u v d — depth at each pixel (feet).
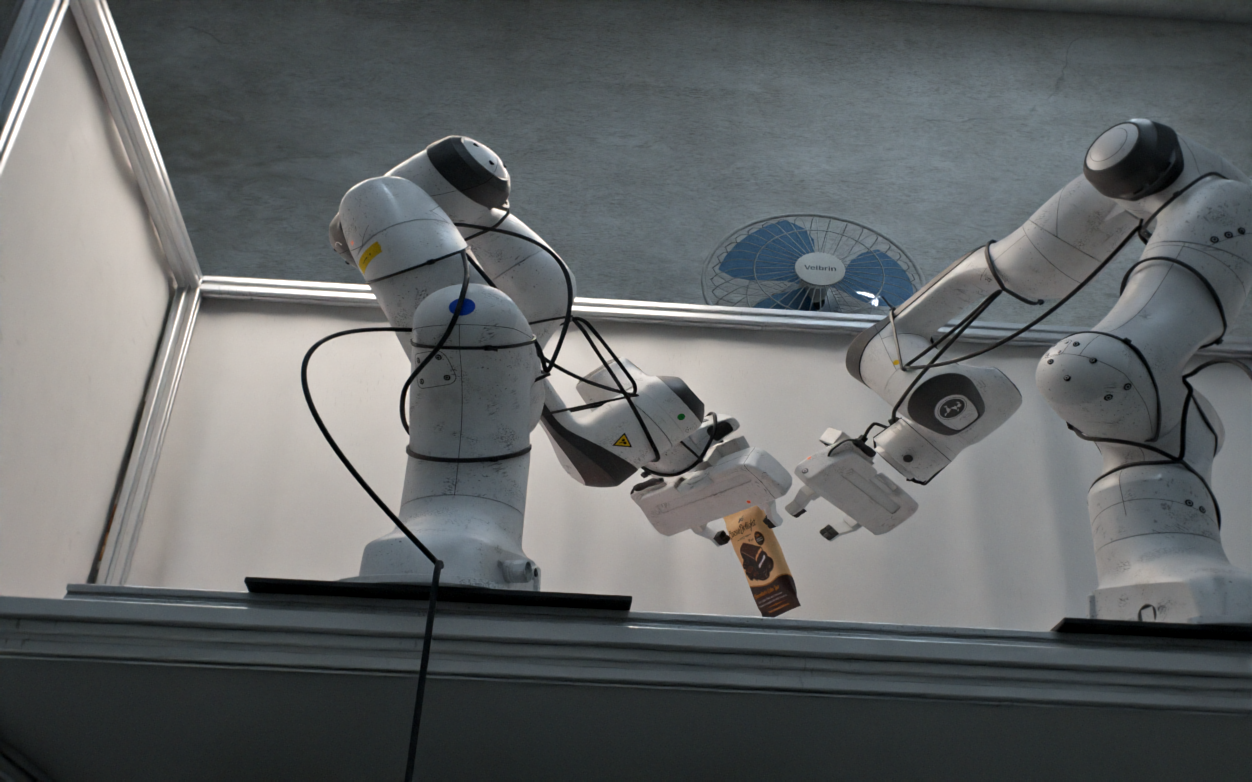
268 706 4.594
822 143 11.297
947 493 7.158
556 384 7.339
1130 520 4.572
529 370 4.664
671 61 11.702
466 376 4.529
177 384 7.135
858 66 11.800
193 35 11.541
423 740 4.934
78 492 6.236
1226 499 7.238
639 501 6.389
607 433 5.709
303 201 10.657
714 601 6.718
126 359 6.728
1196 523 4.537
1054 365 4.738
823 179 11.088
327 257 10.382
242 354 7.318
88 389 6.178
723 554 6.858
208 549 6.709
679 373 7.449
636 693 4.331
